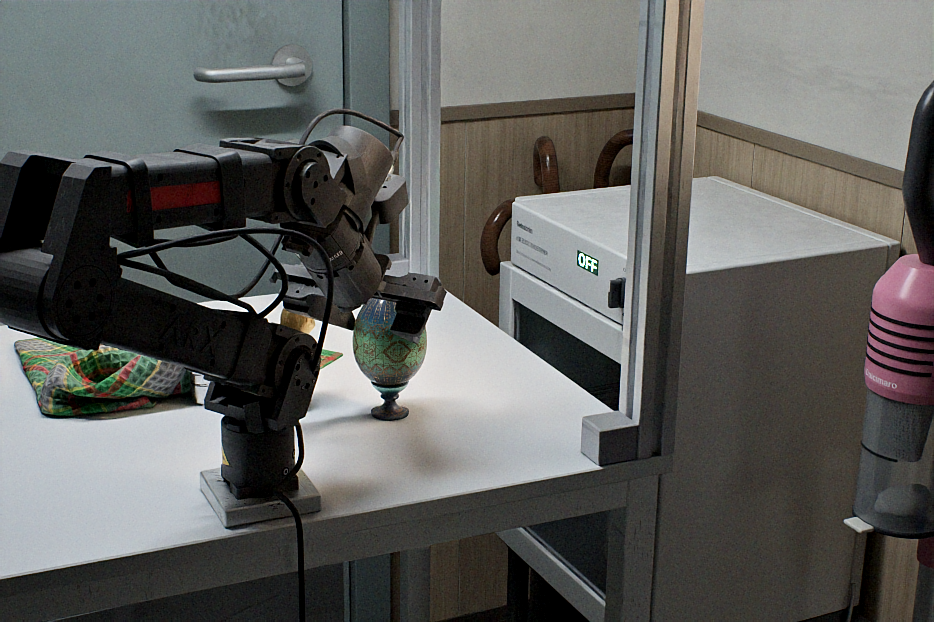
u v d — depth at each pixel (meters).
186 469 1.274
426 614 1.947
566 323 1.780
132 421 1.375
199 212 1.052
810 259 1.667
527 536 1.958
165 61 1.846
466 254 2.165
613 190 1.952
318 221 1.159
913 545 1.787
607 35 2.165
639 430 1.298
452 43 2.054
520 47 2.105
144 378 1.382
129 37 1.817
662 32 1.184
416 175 1.748
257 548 1.171
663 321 1.283
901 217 1.732
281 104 1.934
